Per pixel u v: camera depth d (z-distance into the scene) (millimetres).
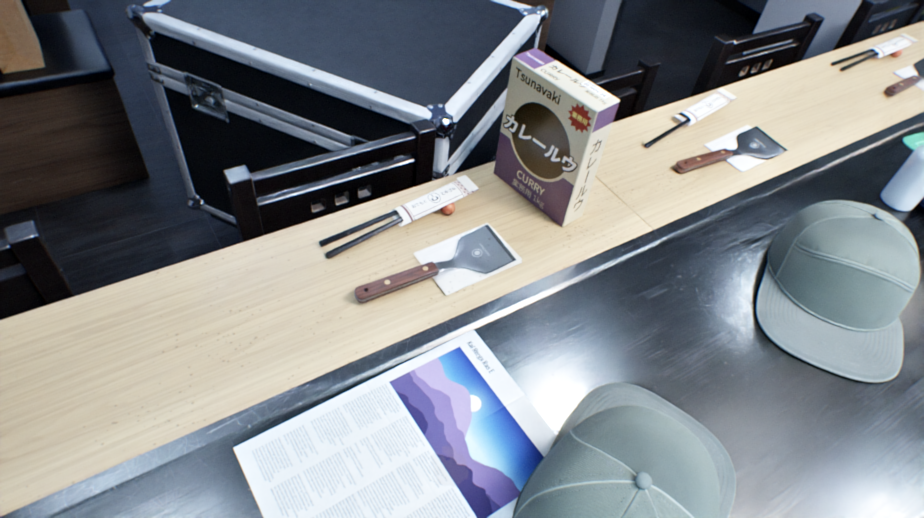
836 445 700
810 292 804
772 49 1600
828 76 1284
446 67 1386
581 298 810
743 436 696
